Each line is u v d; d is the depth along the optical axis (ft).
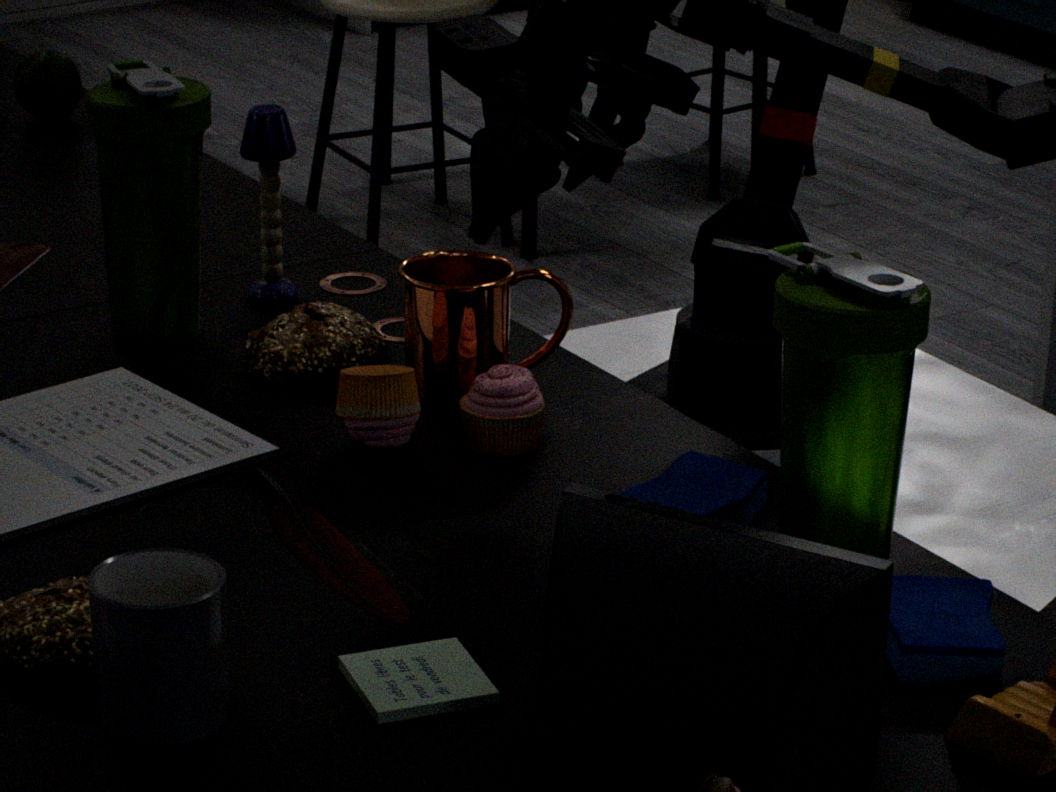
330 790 4.753
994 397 7.836
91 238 7.563
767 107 7.532
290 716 4.999
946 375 7.987
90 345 6.766
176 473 5.997
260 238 7.592
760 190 7.510
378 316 7.016
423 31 19.881
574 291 14.515
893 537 5.833
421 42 19.563
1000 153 5.723
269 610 5.405
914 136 17.643
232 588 5.492
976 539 6.902
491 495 5.968
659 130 17.532
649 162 16.836
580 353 8.047
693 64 19.192
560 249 15.172
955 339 14.034
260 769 4.812
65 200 7.892
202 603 4.763
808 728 4.640
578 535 4.796
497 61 5.640
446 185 16.248
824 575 4.626
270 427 6.293
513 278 6.397
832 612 4.579
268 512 5.846
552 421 6.380
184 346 6.775
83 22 19.996
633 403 6.504
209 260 7.403
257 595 5.466
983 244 15.551
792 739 4.619
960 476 7.280
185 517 5.808
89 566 5.566
